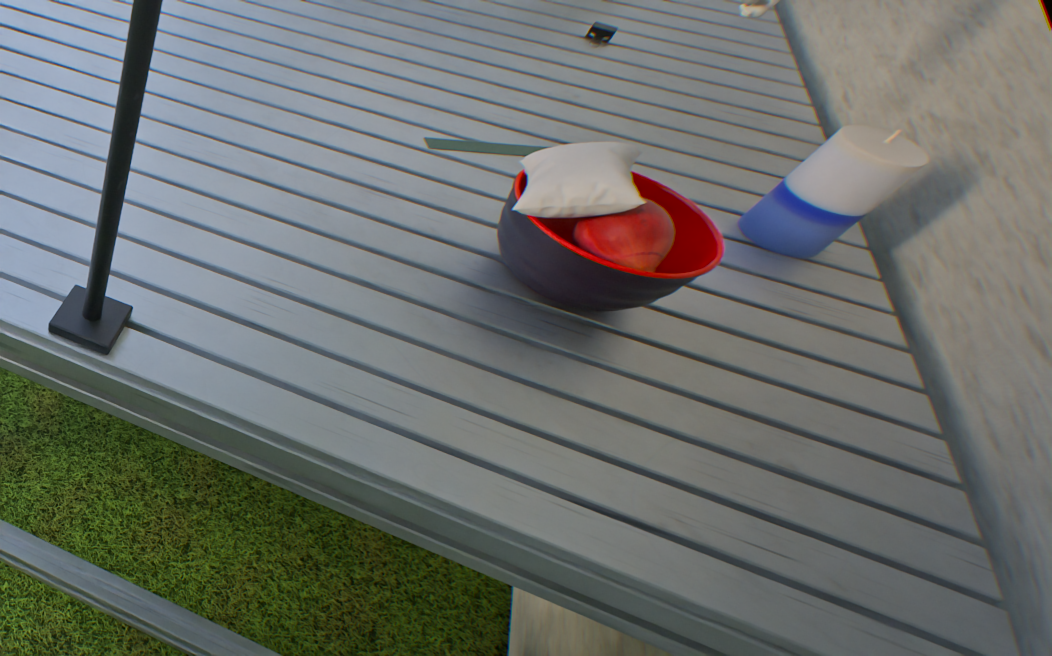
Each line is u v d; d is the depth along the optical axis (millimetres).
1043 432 582
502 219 697
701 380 642
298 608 1242
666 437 598
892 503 569
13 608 1214
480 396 615
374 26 1059
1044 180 664
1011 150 715
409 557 1316
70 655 1170
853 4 1069
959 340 690
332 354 640
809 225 736
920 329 735
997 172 722
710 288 723
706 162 870
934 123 829
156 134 842
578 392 624
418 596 1269
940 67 854
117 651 1178
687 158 874
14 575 1251
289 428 581
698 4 1168
